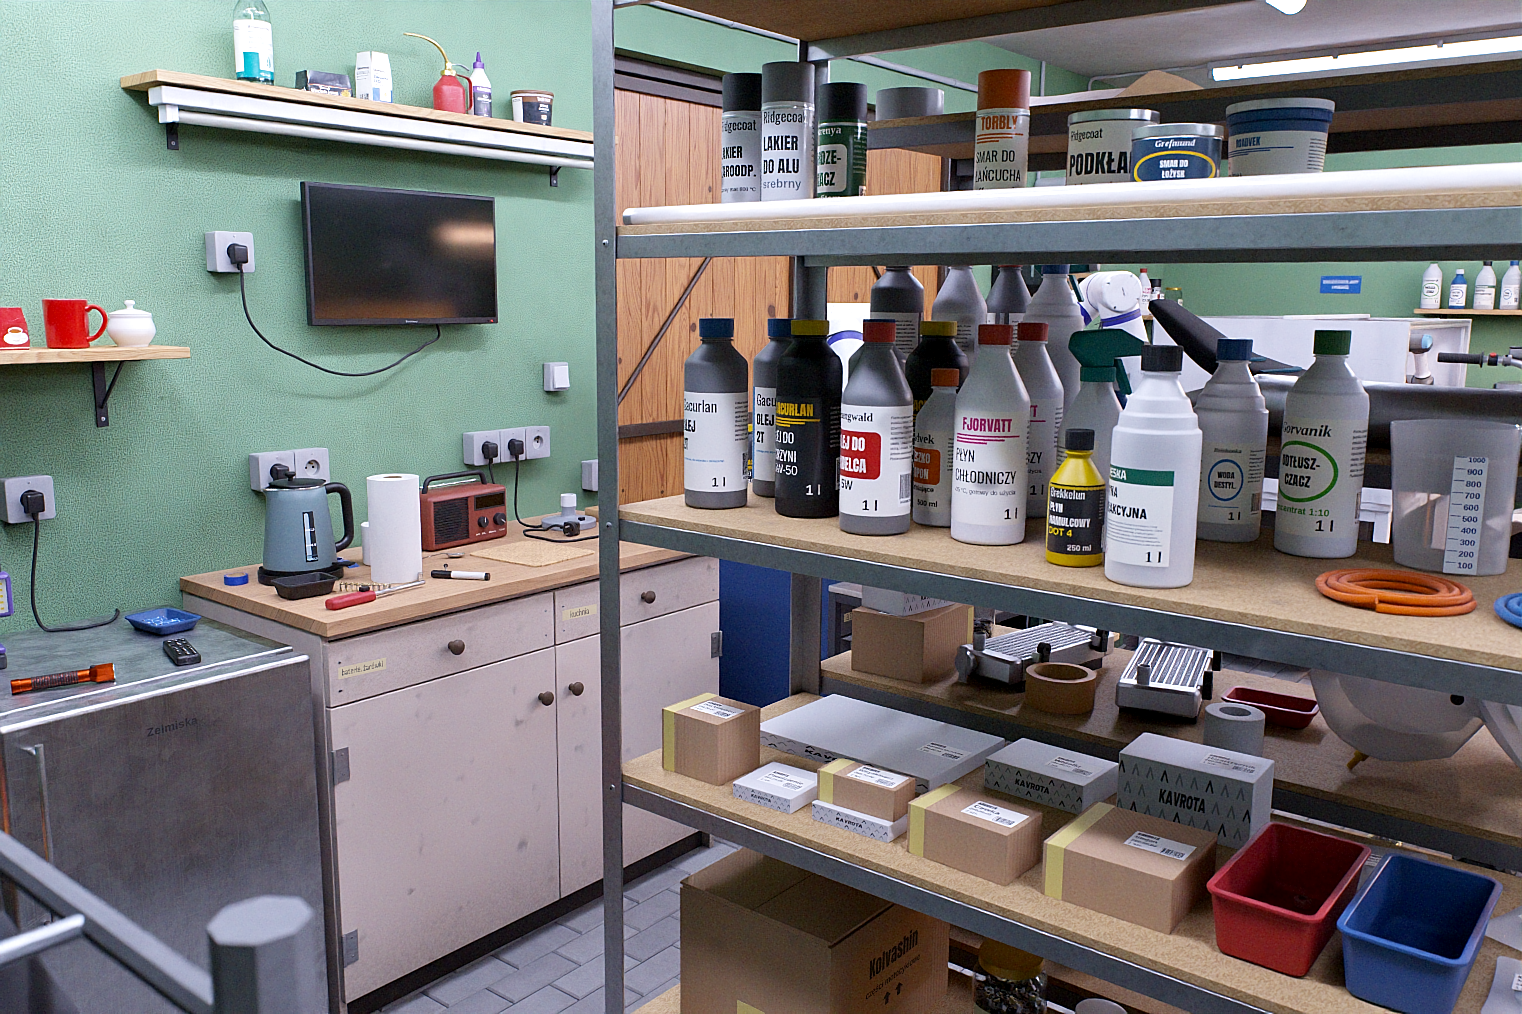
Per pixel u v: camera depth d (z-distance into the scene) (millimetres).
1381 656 1035
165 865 2194
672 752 1659
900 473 1427
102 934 412
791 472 1538
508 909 2868
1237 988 1153
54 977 454
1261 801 1459
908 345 1898
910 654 1924
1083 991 1766
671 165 4008
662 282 4036
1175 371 1173
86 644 2409
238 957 338
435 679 2637
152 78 2465
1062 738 1734
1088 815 1389
